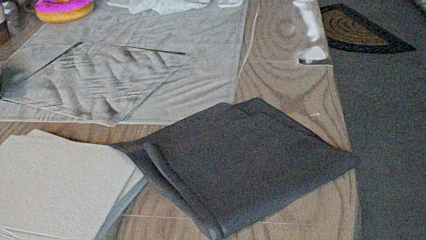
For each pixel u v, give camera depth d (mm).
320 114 521
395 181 1524
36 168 443
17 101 579
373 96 1983
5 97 589
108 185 416
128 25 781
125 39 731
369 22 2662
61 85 607
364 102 1946
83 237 365
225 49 676
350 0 3002
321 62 625
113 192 409
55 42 741
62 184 421
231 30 735
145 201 419
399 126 1785
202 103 555
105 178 425
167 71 621
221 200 399
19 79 638
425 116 1832
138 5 810
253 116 513
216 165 441
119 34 751
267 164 439
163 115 537
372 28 2572
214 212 383
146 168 433
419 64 2207
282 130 489
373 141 1715
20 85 615
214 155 454
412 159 1613
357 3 2949
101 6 874
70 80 617
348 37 2483
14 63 684
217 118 516
